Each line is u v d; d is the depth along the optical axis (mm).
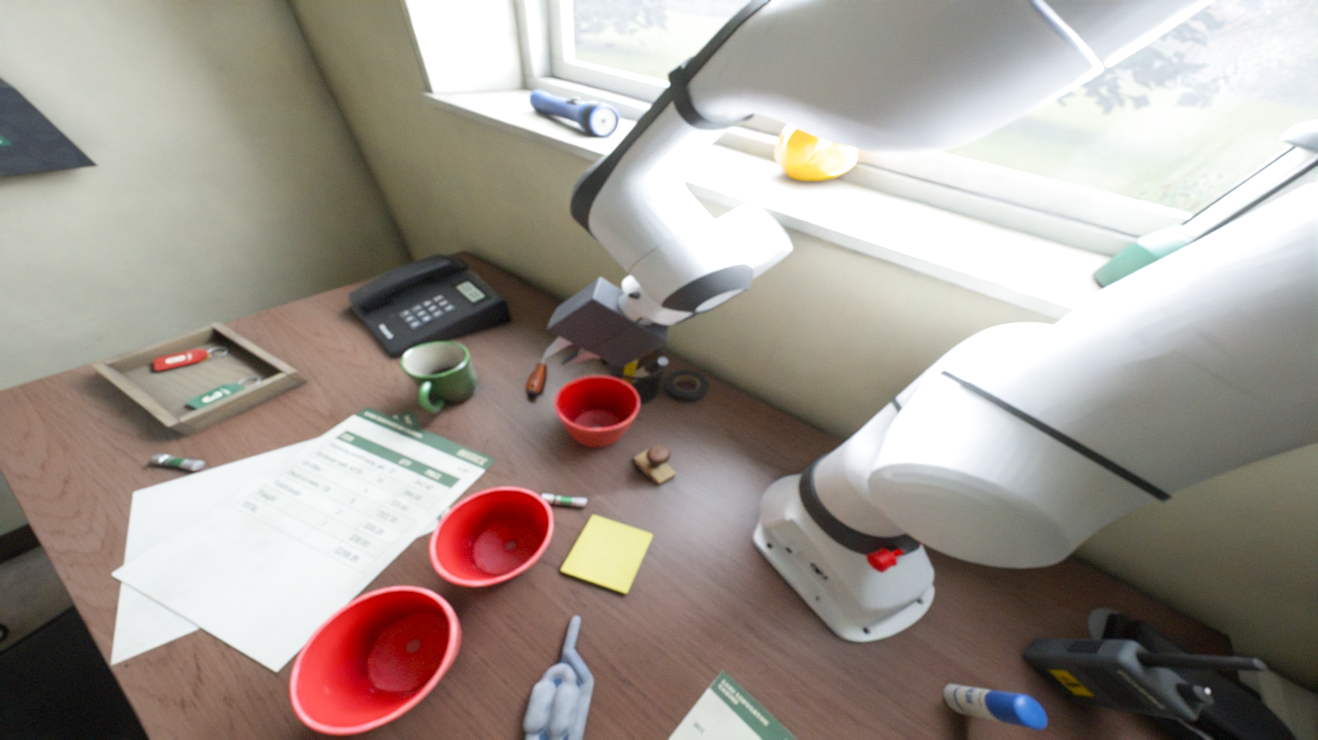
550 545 474
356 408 584
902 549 396
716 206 498
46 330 749
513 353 704
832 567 428
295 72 771
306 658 314
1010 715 342
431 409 550
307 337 677
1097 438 189
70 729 488
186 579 408
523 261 846
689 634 423
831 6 167
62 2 562
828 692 400
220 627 383
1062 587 505
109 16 594
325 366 635
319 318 714
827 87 182
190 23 649
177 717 338
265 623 389
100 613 382
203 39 669
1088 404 191
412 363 575
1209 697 332
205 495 471
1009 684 422
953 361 311
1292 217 151
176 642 373
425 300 719
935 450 224
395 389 617
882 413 382
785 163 502
